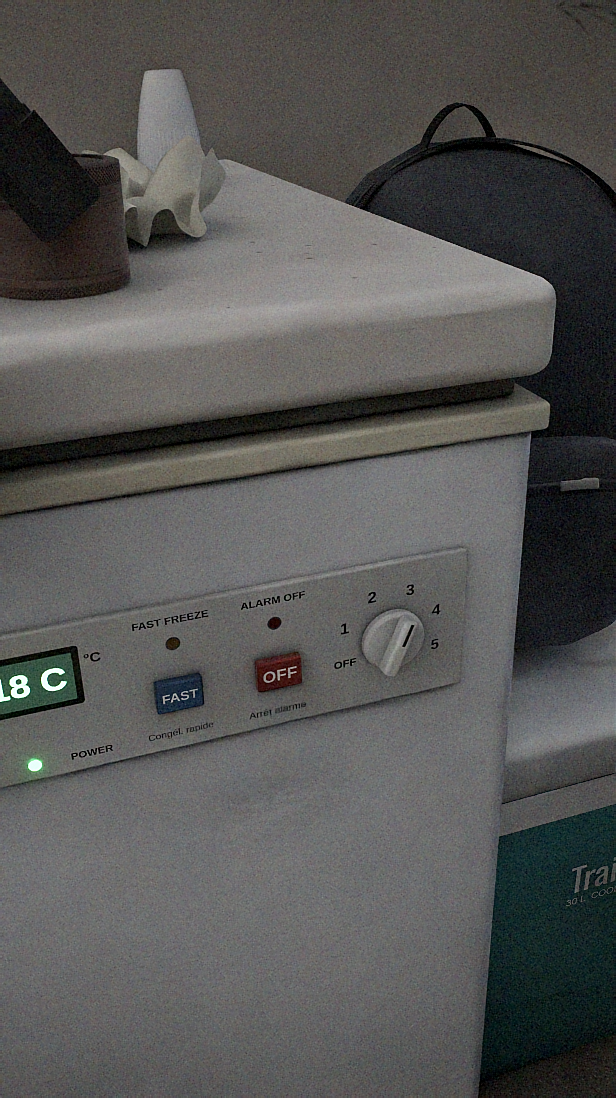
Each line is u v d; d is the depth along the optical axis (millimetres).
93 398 405
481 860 603
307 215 618
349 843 561
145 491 432
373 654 498
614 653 996
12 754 462
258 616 474
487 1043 1034
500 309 448
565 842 935
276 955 580
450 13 1002
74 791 486
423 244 529
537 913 967
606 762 906
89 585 443
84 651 452
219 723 493
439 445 471
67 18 897
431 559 493
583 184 882
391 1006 633
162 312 418
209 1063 600
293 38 965
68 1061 561
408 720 537
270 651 484
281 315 420
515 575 522
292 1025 610
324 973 600
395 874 584
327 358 430
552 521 859
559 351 860
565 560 880
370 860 572
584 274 859
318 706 508
